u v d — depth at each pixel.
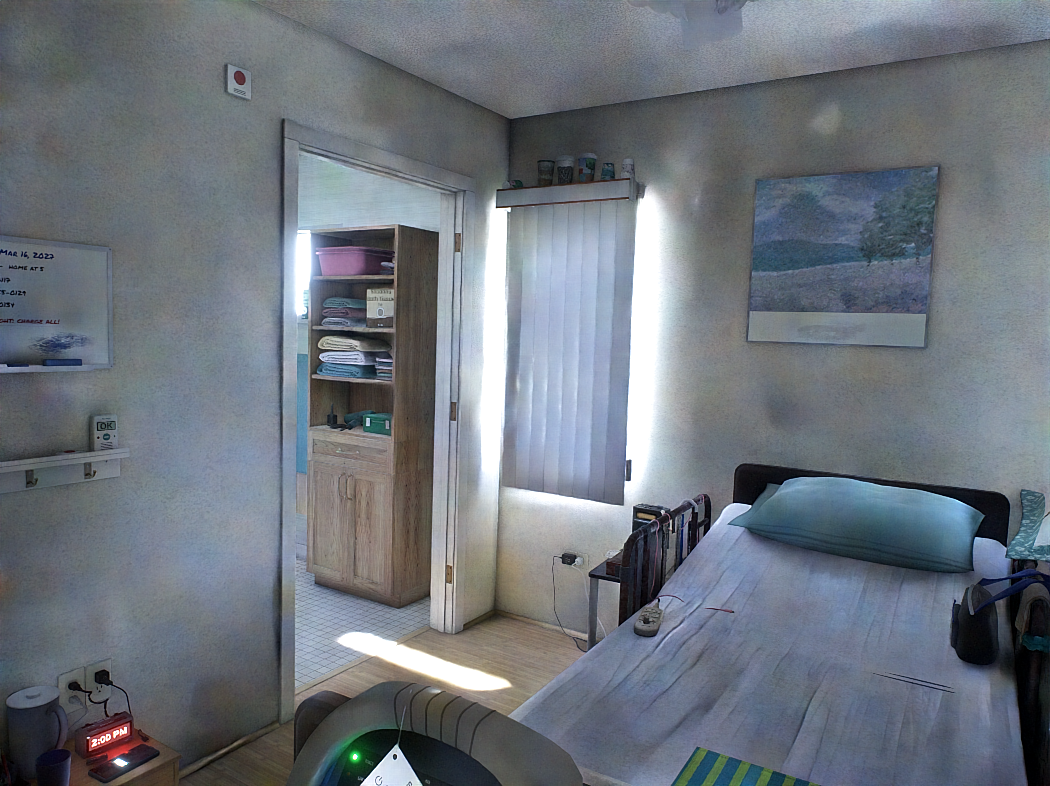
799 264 2.902
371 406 4.155
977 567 2.263
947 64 2.612
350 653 3.279
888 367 2.766
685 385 3.194
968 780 1.319
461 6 2.357
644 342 3.285
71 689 2.038
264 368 2.512
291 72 2.512
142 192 2.117
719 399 3.117
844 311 2.824
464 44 2.672
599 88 3.103
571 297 3.363
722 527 2.648
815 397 2.911
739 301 3.050
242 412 2.452
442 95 3.168
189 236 2.248
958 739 1.455
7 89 1.818
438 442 3.491
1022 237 2.522
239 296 2.409
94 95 1.988
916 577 2.223
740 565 2.363
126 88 2.057
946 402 2.671
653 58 2.746
